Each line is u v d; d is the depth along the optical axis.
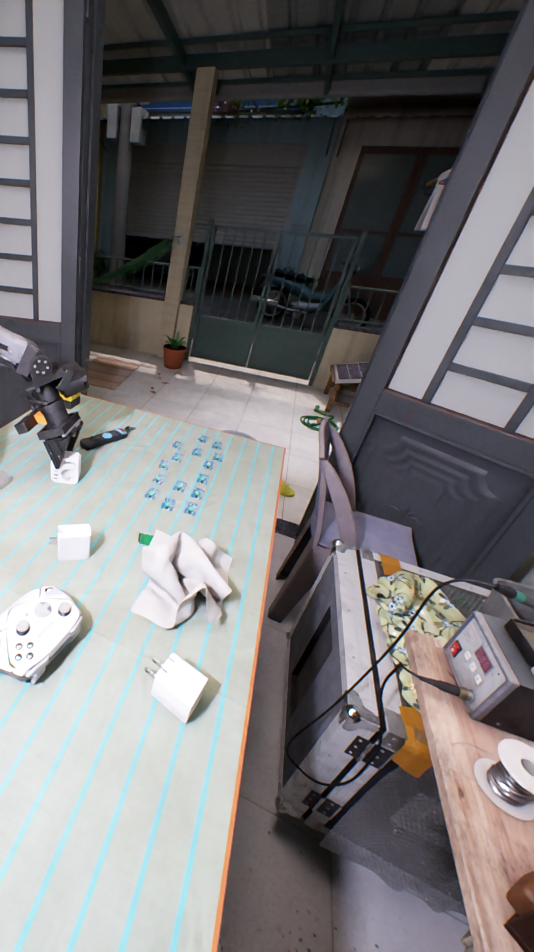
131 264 3.863
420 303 1.298
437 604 0.972
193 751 0.494
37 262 1.832
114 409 1.367
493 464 1.237
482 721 0.572
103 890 0.386
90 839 0.417
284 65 3.078
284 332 3.968
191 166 3.577
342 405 3.410
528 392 1.129
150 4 2.609
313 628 1.127
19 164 1.658
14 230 1.790
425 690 0.615
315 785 0.875
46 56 1.470
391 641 0.851
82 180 1.666
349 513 1.214
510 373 1.166
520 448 1.161
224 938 0.854
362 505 1.620
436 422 1.327
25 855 0.403
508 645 0.575
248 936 0.859
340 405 3.417
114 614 0.656
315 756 0.837
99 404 1.394
